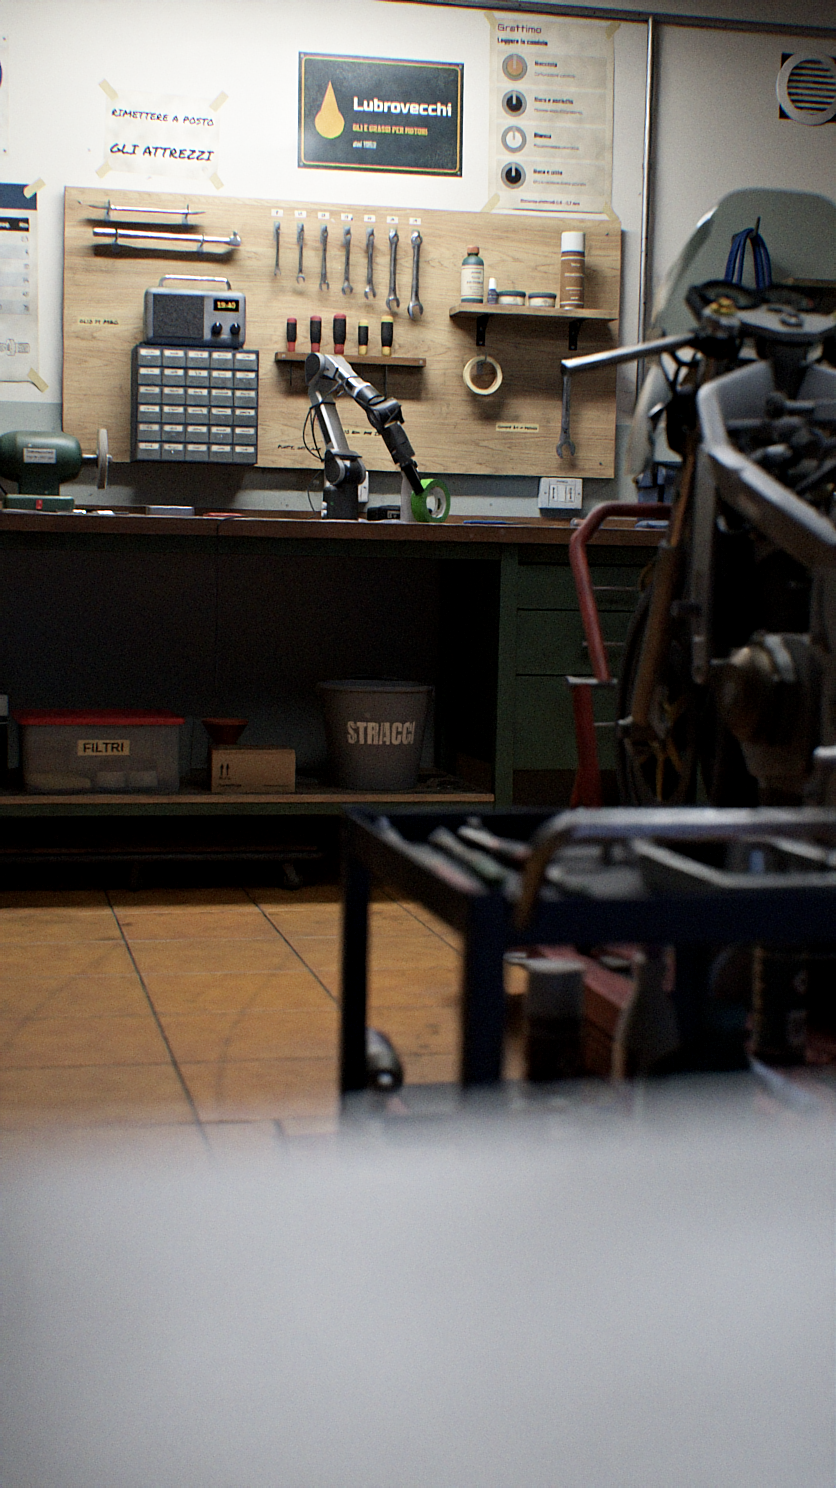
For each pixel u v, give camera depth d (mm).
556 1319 250
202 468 5182
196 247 5099
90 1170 307
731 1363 238
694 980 2219
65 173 5038
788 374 3009
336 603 5294
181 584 5197
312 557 5268
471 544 4699
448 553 4689
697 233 5425
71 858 4633
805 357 5522
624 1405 225
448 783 4955
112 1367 230
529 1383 230
